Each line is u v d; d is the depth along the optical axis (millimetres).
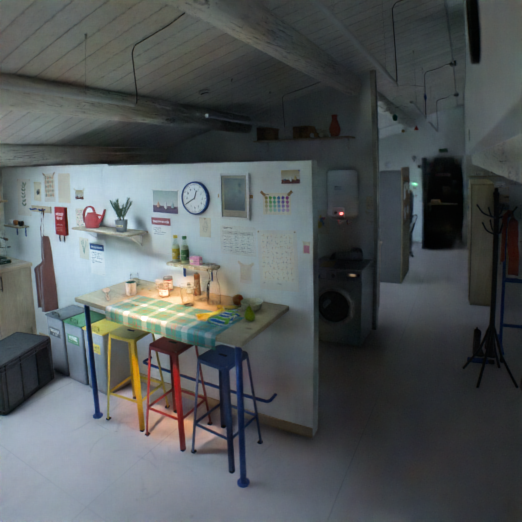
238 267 2798
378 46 3586
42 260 3921
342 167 4506
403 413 2739
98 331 3110
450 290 5495
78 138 4158
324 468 2231
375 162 4317
